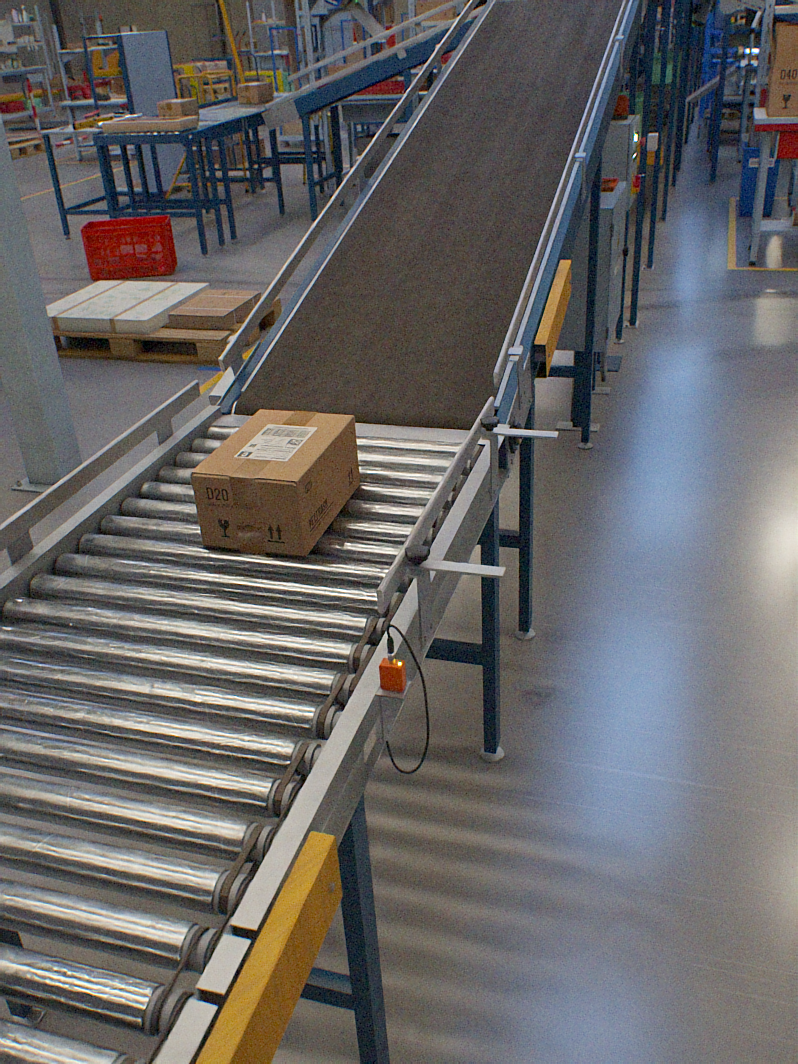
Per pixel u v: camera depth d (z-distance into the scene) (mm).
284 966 981
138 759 1252
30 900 1061
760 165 6385
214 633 1502
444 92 3675
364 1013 1465
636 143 4324
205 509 1693
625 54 3858
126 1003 948
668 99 10373
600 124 3281
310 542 1698
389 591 1396
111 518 1859
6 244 3413
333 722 1312
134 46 9040
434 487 1944
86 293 5691
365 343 2441
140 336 5154
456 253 2728
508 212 2873
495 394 2211
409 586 1620
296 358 2430
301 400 2292
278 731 1335
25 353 3591
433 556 1626
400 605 1500
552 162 3091
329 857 1086
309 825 1111
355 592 1580
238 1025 900
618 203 3769
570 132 3248
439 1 8069
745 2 8081
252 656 1486
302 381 2351
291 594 1604
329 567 1659
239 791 1200
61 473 3838
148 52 9268
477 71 3799
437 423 2172
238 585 1632
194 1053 874
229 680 1420
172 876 1082
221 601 1577
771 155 7300
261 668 1412
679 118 8537
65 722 1344
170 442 2119
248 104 8565
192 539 1802
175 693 1374
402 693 1313
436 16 8130
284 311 2619
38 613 1588
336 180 8638
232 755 1274
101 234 6722
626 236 4783
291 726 1322
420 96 8583
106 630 1553
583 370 3776
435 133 3390
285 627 1538
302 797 1148
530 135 3272
